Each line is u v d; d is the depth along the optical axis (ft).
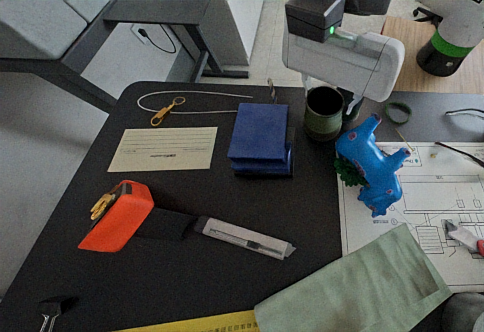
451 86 1.821
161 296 0.856
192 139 1.184
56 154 2.243
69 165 2.367
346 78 0.822
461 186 1.116
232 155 0.904
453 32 1.538
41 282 0.863
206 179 1.087
